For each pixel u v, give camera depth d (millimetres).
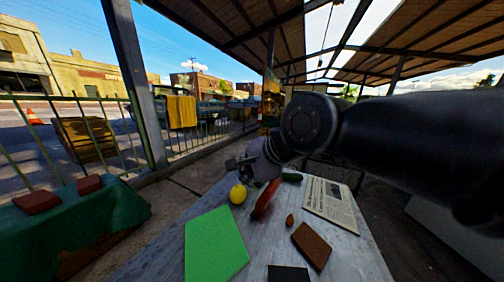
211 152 2634
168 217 1174
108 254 881
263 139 220
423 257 964
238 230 418
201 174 1868
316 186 652
